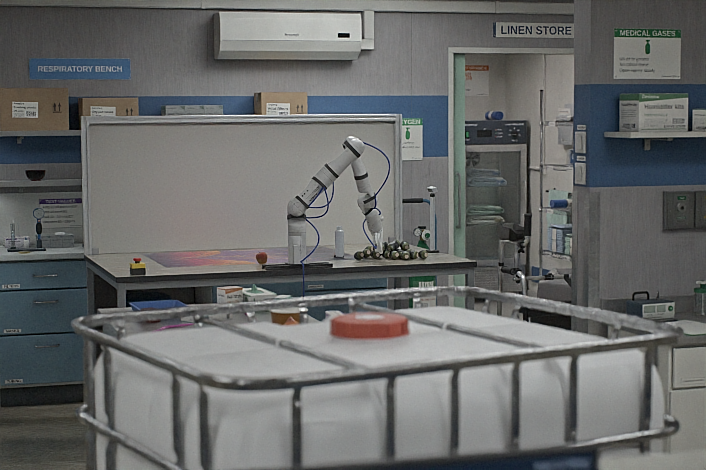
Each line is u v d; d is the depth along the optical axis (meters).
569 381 3.110
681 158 5.642
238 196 8.075
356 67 9.105
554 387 3.128
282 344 3.284
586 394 3.165
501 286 7.425
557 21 9.497
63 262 8.072
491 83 12.770
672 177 5.637
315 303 3.923
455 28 9.284
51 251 8.147
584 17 5.526
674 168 5.636
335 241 7.555
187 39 8.764
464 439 3.010
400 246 7.549
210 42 8.809
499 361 2.991
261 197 8.119
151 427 3.120
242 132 8.051
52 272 8.058
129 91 8.685
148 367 3.227
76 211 8.641
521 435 3.073
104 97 8.643
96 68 8.608
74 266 8.092
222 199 8.046
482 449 3.032
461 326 3.496
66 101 8.333
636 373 3.252
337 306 8.585
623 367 3.244
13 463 6.797
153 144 7.891
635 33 5.531
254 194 8.104
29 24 8.473
